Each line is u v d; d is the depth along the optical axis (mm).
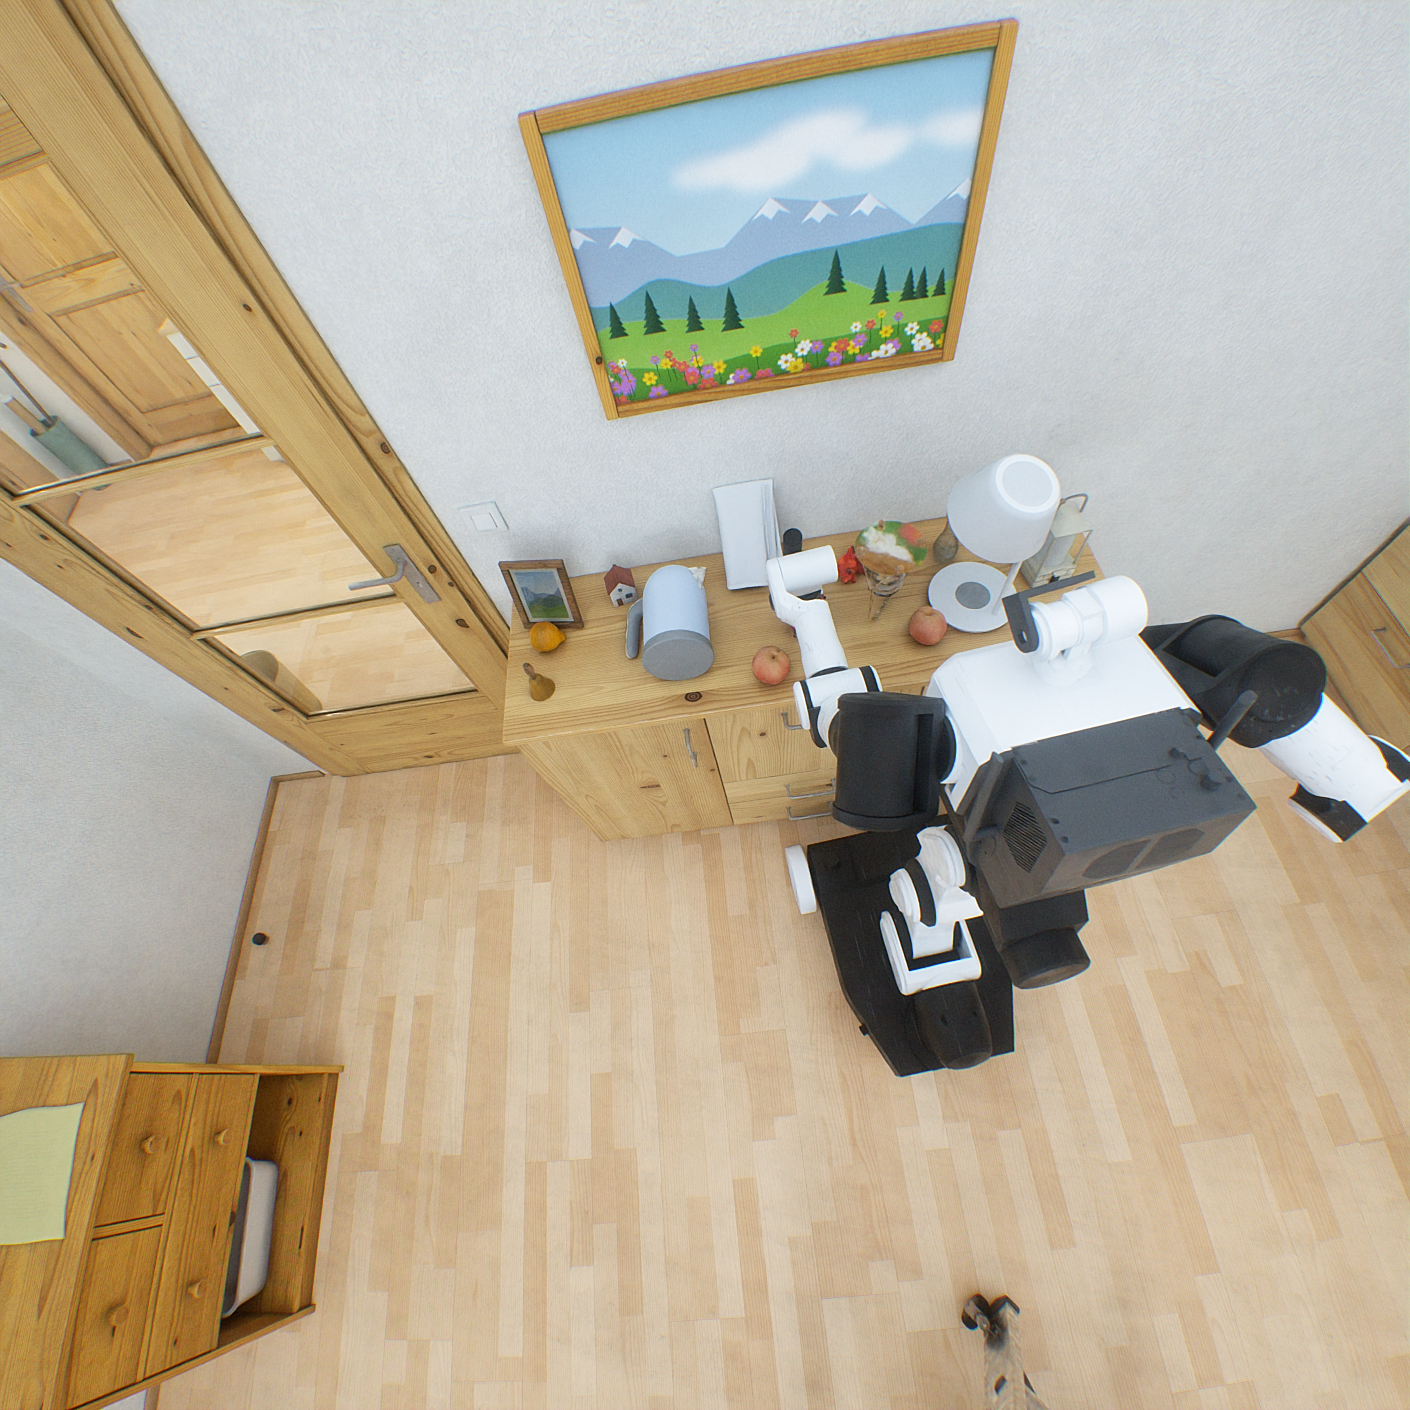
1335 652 1972
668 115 829
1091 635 651
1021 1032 1733
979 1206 1558
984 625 1366
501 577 1607
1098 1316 1413
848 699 730
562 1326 1554
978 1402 1371
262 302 981
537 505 1418
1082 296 1100
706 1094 1773
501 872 2179
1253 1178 1490
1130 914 1834
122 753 1852
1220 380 1265
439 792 2364
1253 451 1437
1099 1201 1523
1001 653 759
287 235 917
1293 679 651
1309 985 1671
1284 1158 1498
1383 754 719
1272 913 1773
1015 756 673
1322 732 705
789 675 1394
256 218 892
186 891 2001
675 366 1147
